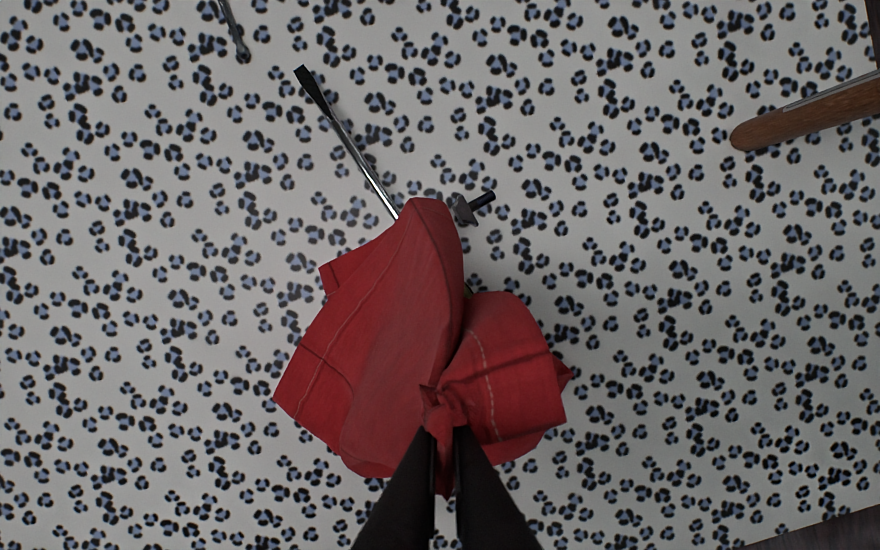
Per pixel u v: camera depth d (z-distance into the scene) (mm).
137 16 272
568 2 280
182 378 298
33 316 290
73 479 303
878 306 309
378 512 77
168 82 277
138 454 302
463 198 278
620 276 300
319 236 291
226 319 294
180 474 305
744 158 294
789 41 287
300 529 312
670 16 283
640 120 289
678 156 293
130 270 289
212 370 298
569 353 305
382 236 280
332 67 279
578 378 307
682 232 298
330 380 296
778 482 321
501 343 121
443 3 277
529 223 294
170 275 290
